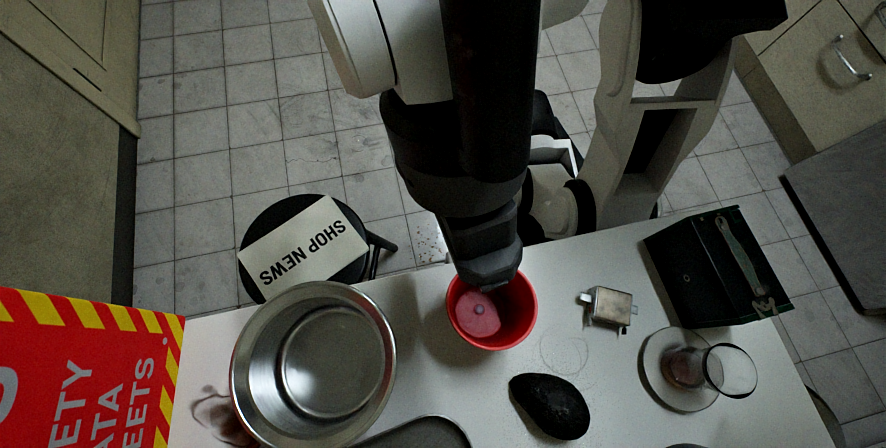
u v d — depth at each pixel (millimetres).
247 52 1565
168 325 467
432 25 146
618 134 569
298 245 841
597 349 517
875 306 1243
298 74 1541
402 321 517
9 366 283
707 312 482
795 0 1325
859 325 1302
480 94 139
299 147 1428
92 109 1208
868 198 1203
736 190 1458
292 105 1489
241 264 821
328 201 879
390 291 530
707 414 496
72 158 1090
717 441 486
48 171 1003
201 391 476
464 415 481
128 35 1486
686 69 548
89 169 1145
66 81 1112
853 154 1219
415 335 511
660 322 533
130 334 404
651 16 501
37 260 922
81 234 1067
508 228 266
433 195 229
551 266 553
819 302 1323
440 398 487
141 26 1584
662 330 517
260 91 1504
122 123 1321
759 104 1581
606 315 504
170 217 1312
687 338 515
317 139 1444
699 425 491
